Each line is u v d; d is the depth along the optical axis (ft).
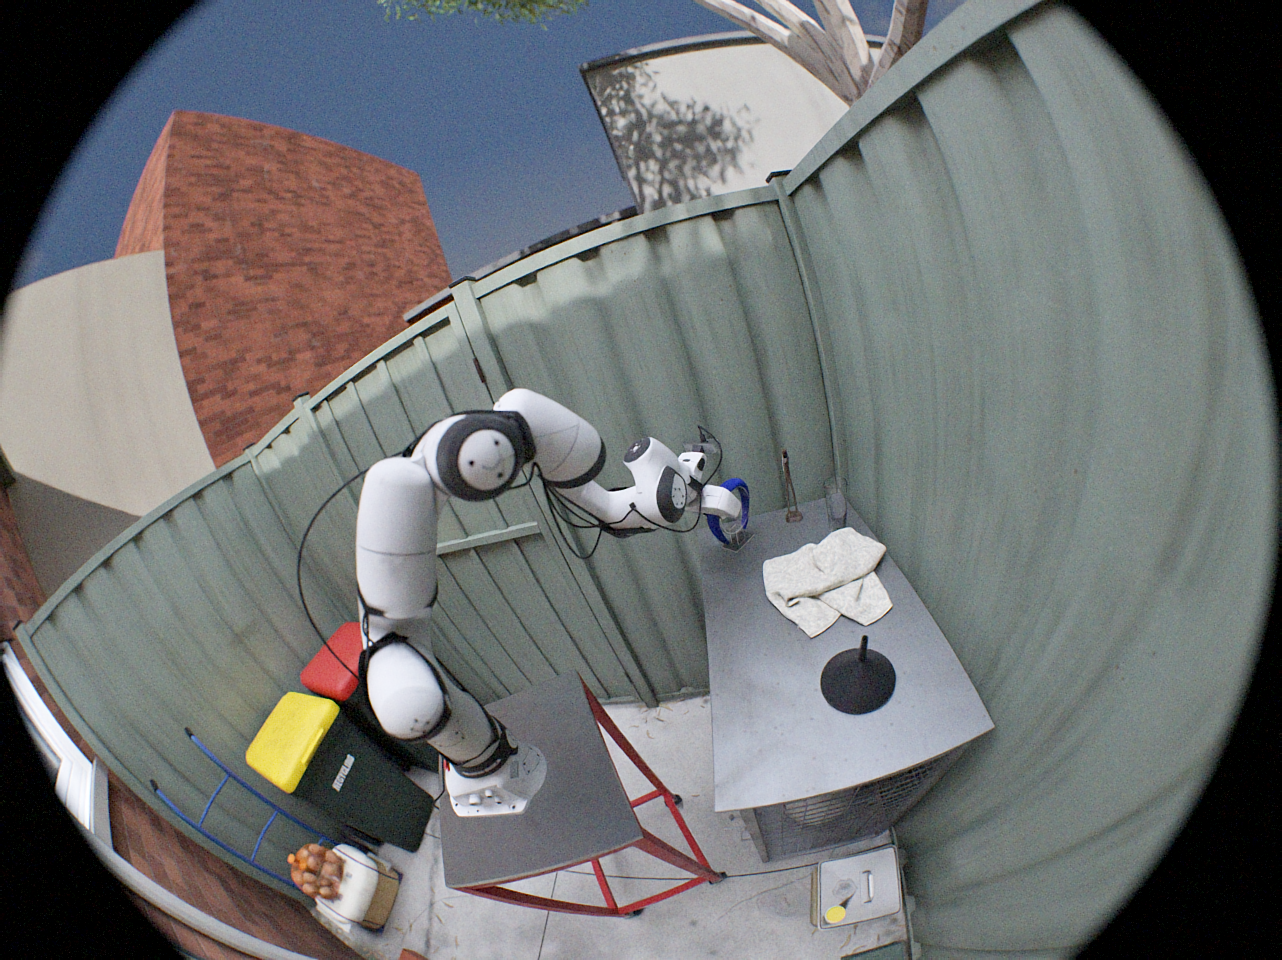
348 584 5.319
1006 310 0.842
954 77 0.378
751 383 3.239
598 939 2.073
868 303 1.984
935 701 1.324
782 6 2.288
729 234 2.732
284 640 4.170
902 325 1.773
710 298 2.950
